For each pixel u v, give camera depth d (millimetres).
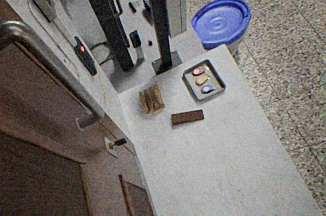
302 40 1212
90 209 287
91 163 362
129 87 1063
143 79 1036
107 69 1149
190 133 800
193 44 955
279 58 1246
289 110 1174
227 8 1216
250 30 1350
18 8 308
